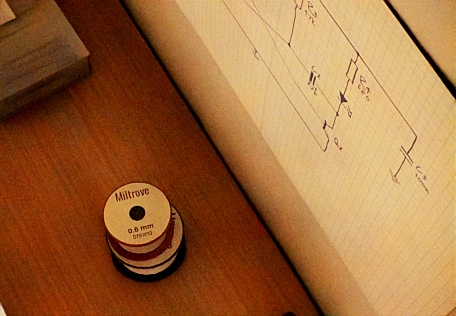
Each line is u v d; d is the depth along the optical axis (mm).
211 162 638
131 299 595
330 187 451
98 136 646
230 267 605
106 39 681
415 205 367
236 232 616
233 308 593
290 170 500
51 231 615
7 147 642
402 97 330
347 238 466
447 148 316
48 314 591
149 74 669
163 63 673
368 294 478
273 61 440
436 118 313
